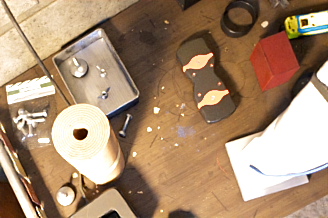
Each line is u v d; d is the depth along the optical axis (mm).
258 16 547
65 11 526
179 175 546
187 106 553
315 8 534
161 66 566
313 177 513
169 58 565
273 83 514
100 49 583
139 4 582
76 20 557
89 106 390
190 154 546
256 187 515
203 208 536
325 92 256
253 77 540
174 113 556
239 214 526
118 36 583
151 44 572
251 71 541
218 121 529
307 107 299
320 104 295
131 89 568
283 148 363
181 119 553
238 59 546
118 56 551
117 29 585
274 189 510
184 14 567
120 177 562
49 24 535
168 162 551
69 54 584
